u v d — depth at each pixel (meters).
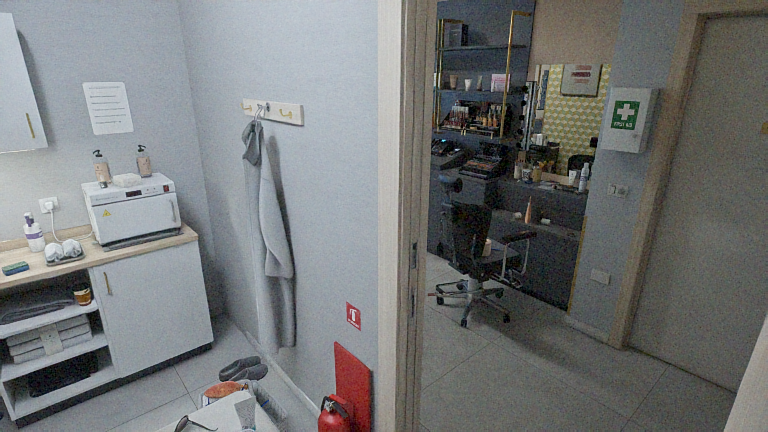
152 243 2.387
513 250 3.149
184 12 2.470
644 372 2.620
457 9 3.895
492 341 2.921
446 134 4.333
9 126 1.936
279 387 2.504
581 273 2.929
